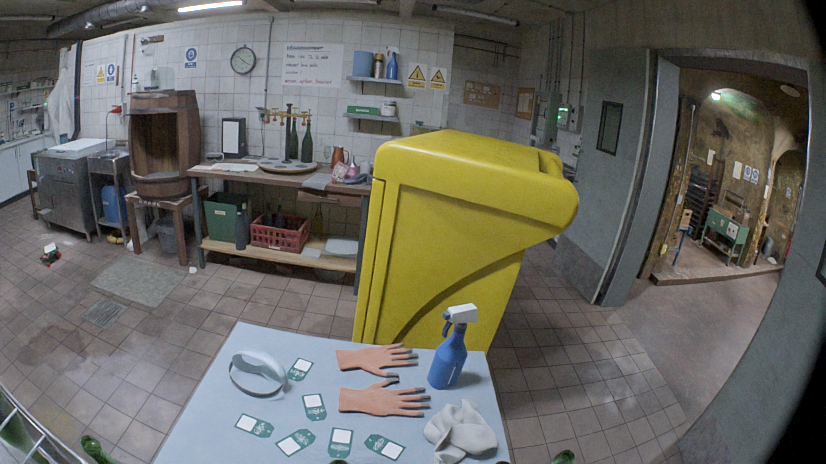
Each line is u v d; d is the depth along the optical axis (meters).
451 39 2.430
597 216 2.417
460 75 5.057
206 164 2.488
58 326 1.498
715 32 0.891
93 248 2.540
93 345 1.481
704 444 0.490
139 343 1.635
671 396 1.121
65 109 2.920
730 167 2.943
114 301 1.942
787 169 1.986
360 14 2.454
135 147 2.515
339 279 2.680
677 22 1.278
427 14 4.725
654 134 1.800
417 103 2.623
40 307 1.581
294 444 0.591
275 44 2.593
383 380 0.803
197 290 2.289
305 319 2.155
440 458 0.519
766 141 1.812
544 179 0.886
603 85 2.301
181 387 1.415
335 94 2.674
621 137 2.106
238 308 2.172
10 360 1.016
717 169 3.338
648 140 1.857
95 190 2.665
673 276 2.522
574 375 1.592
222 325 1.974
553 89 3.578
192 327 1.897
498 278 1.052
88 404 1.072
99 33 4.853
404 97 2.621
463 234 1.068
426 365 0.874
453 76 5.077
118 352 1.507
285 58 2.621
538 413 1.359
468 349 1.165
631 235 2.063
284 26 2.538
